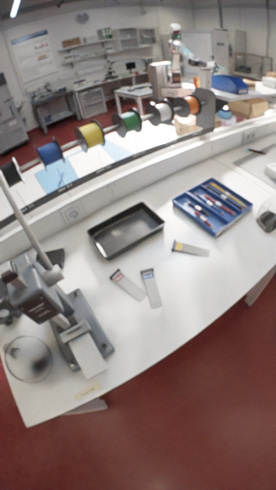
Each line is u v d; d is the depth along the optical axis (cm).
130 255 72.5
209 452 84.1
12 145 384.0
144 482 76.1
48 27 291.0
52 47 333.2
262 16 252.0
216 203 80.6
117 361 51.7
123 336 55.9
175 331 54.8
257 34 304.8
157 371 124.3
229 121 136.4
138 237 76.6
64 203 79.1
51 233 83.0
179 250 71.0
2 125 342.8
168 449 90.0
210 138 98.3
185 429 97.2
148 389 117.5
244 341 126.2
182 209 80.3
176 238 74.3
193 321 55.7
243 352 121.7
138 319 58.5
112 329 57.5
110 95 494.3
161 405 109.7
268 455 71.9
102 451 92.6
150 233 73.8
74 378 49.6
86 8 288.2
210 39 237.7
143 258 71.1
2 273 28.6
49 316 38.0
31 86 375.4
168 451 89.1
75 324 48.9
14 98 374.5
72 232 83.2
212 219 76.9
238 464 73.8
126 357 52.1
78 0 262.9
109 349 51.3
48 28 292.9
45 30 293.3
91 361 47.6
